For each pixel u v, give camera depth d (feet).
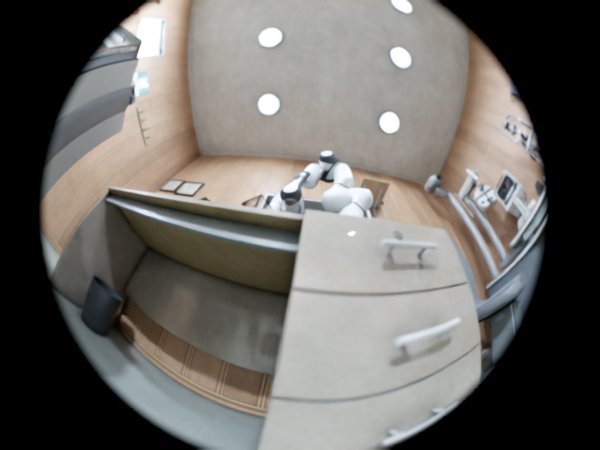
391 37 2.438
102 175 2.118
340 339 0.492
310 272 0.748
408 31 1.858
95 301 0.636
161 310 1.741
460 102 2.972
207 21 2.391
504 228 1.608
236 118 6.123
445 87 2.943
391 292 0.644
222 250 1.682
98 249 1.184
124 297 1.637
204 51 3.642
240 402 0.987
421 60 2.644
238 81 4.880
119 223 1.789
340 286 0.690
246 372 1.474
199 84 4.864
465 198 3.271
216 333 1.731
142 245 2.468
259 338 1.786
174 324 1.638
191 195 4.657
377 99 4.618
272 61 4.218
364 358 0.409
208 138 6.927
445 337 0.356
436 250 0.826
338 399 0.271
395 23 1.815
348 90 4.674
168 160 5.265
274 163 6.667
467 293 0.504
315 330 0.529
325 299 0.641
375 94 4.497
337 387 0.319
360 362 0.397
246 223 1.255
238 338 1.739
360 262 0.793
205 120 6.225
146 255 2.505
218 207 1.182
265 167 6.334
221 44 3.508
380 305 0.597
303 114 5.722
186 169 6.293
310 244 0.881
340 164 2.816
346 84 4.517
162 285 2.113
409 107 4.376
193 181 5.448
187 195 4.692
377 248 0.864
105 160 2.116
